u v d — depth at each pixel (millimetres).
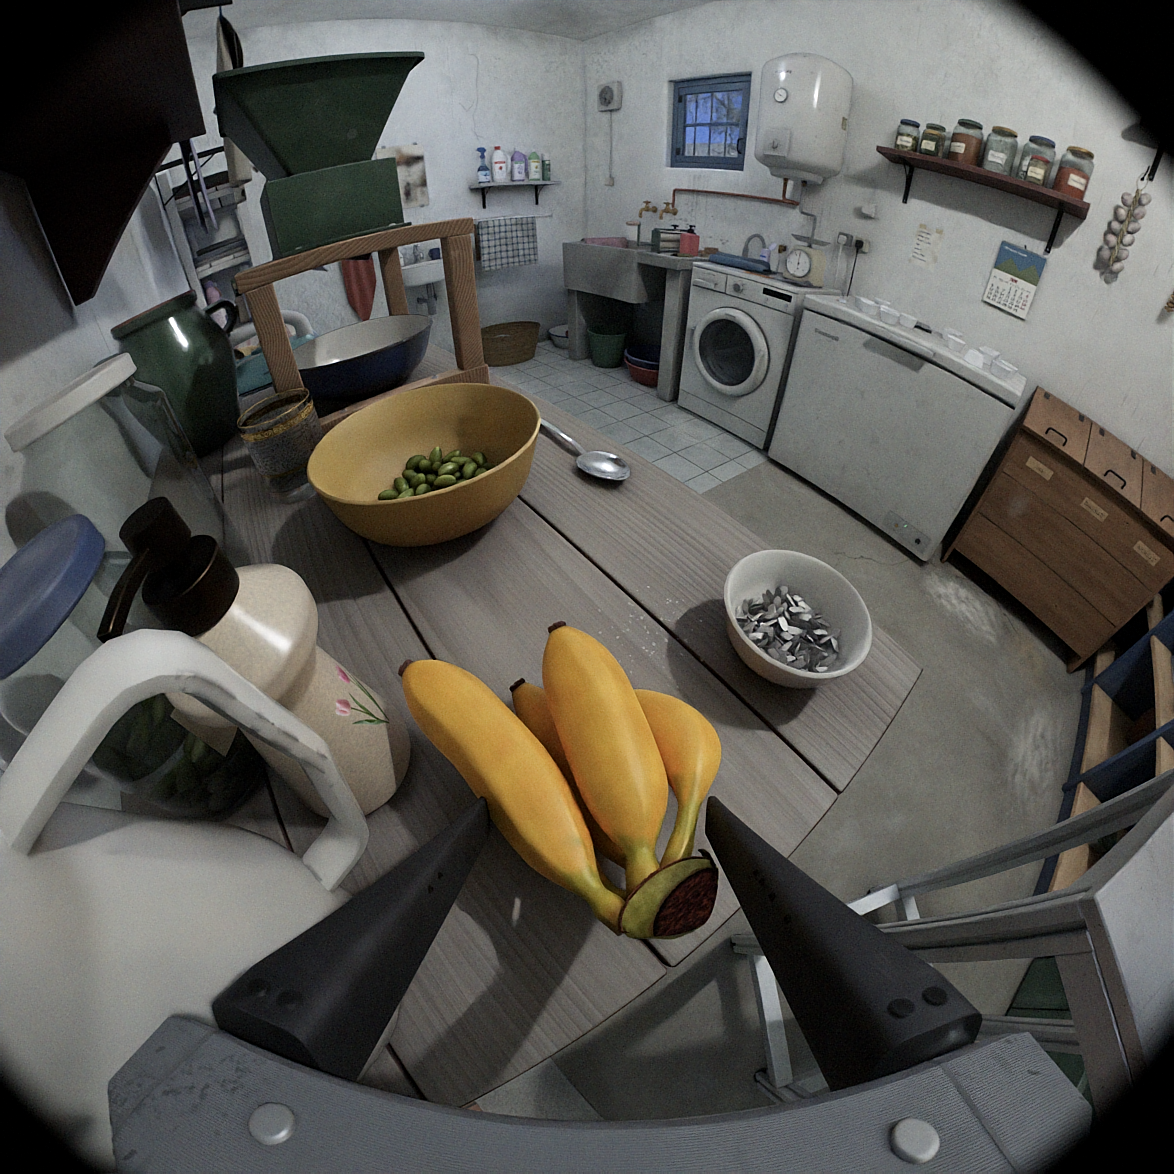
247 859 103
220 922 73
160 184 797
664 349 2225
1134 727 791
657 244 1901
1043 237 766
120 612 73
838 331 1351
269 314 318
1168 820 131
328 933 66
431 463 376
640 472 393
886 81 805
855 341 1317
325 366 433
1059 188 571
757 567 269
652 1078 583
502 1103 545
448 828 129
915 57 650
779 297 1520
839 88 849
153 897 60
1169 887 103
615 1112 533
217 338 408
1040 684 1126
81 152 167
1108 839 602
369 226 364
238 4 553
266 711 86
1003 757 975
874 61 771
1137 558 776
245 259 1254
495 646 272
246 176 492
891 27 613
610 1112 533
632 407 2373
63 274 243
